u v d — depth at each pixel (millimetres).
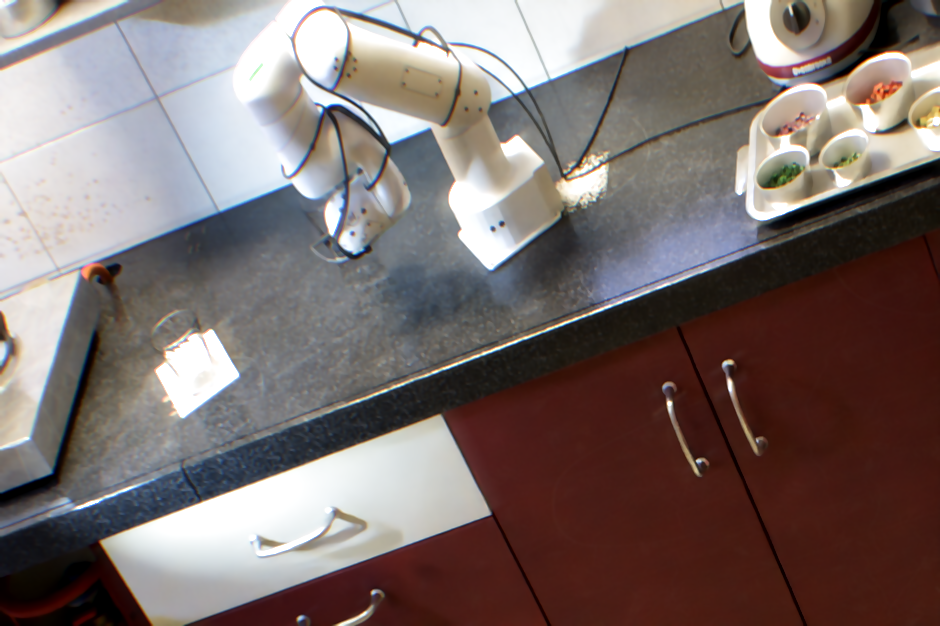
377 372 3590
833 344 3541
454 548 3746
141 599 3794
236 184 4044
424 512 3705
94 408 3826
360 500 3690
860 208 3397
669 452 3648
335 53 3323
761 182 3474
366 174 3513
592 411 3602
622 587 3796
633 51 3904
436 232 3778
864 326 3524
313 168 3465
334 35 3326
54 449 3730
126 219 4080
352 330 3689
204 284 3944
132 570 3760
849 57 3600
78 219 4078
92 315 3945
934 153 3373
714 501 3703
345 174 3480
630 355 3546
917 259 3460
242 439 3611
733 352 3546
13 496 3750
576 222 3647
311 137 3446
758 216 3436
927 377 3577
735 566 3776
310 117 3440
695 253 3478
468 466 3660
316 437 3596
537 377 3541
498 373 3536
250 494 3680
